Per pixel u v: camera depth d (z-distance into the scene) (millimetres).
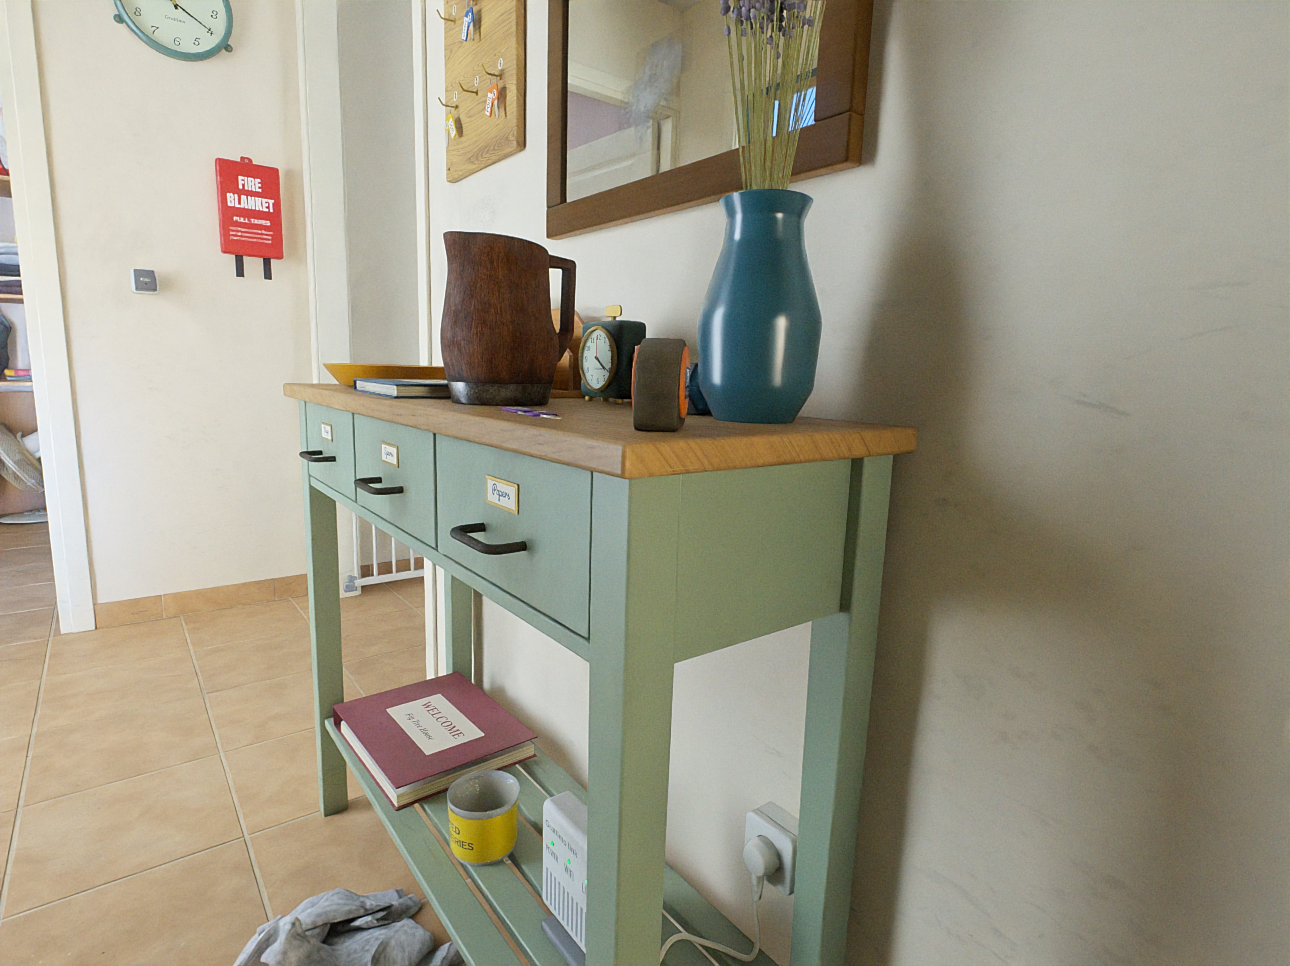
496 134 1189
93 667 1903
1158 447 485
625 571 461
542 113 1099
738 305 572
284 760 1491
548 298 760
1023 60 536
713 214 815
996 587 583
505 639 1353
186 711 1684
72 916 1063
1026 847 580
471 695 1306
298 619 2297
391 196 2523
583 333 888
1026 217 543
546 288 754
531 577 572
